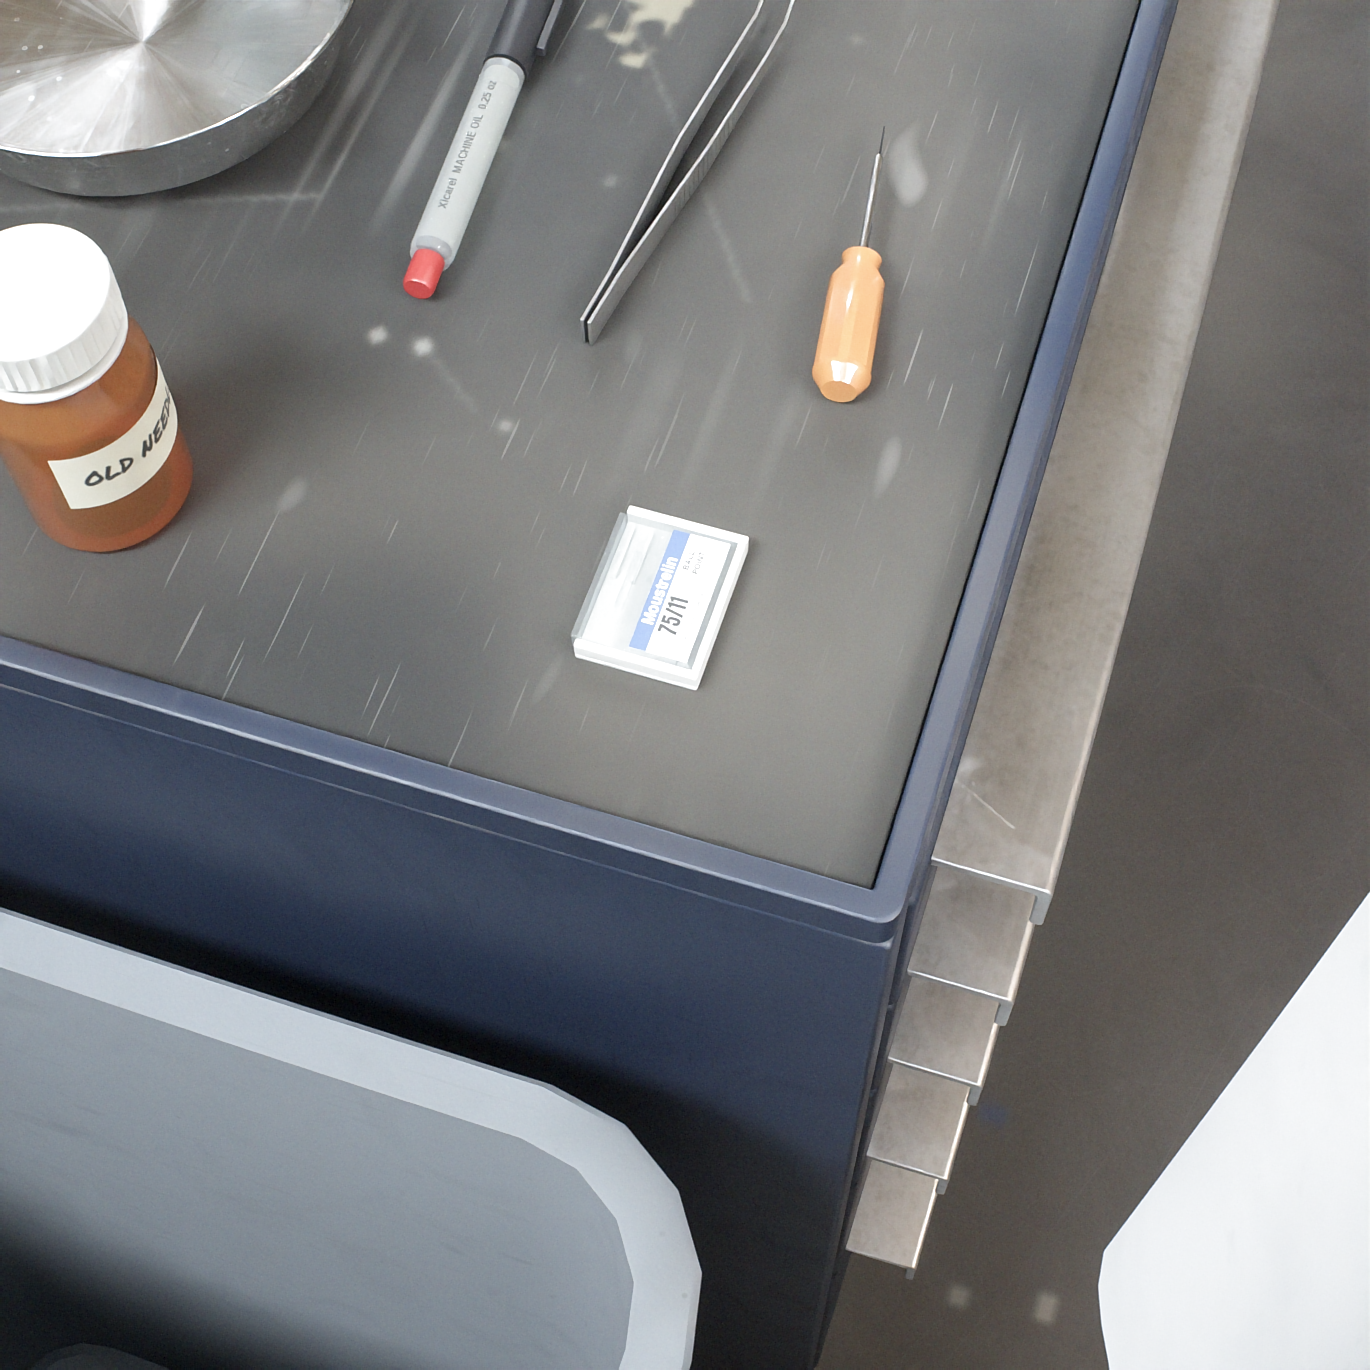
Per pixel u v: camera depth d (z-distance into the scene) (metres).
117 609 0.577
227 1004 0.659
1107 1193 1.387
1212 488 1.646
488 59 0.656
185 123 0.645
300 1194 0.795
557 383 0.610
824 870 0.538
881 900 0.523
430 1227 0.773
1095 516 0.627
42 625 0.575
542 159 0.651
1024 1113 1.414
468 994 0.681
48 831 0.675
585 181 0.646
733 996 0.602
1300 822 1.511
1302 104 1.836
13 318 0.513
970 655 0.556
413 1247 0.809
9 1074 0.786
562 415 0.605
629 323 0.620
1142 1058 1.430
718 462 0.597
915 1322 1.349
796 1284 0.900
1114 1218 1.379
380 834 0.578
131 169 0.615
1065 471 0.634
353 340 0.619
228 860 0.641
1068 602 0.613
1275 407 1.682
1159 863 1.498
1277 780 1.527
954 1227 1.378
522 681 0.565
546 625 0.573
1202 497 1.642
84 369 0.521
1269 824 1.511
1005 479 0.581
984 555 0.570
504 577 0.580
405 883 0.607
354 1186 0.757
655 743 0.556
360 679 0.566
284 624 0.574
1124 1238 0.444
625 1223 0.626
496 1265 0.791
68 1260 1.102
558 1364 0.904
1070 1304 1.353
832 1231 0.802
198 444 0.602
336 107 0.662
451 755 0.555
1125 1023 1.442
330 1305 0.965
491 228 0.638
